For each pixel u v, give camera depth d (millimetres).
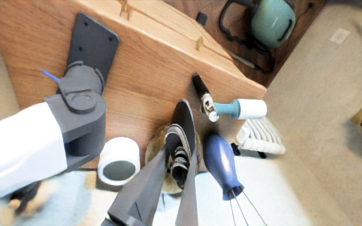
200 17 1063
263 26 1028
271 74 1611
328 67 1205
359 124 906
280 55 1503
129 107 367
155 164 155
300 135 1316
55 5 232
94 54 273
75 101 200
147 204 152
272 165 998
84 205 398
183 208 125
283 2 992
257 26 1040
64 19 244
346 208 1017
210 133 512
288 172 1035
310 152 1236
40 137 162
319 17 1306
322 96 1214
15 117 169
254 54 1408
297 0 1235
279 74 1558
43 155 168
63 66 280
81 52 266
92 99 211
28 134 161
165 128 370
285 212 747
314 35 1322
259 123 1004
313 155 1215
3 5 216
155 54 315
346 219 974
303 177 1089
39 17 234
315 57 1293
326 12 1266
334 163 1099
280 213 725
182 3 1016
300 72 1383
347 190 1024
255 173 849
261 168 912
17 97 287
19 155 151
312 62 1308
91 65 282
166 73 346
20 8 223
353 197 996
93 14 251
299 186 978
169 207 498
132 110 375
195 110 434
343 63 1128
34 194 367
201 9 1069
